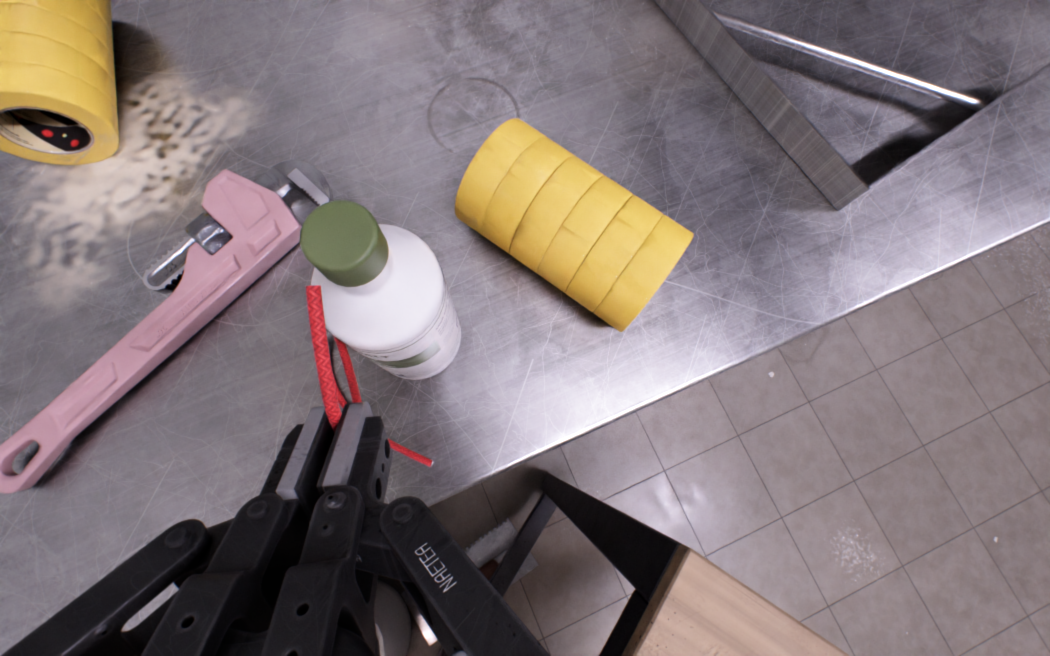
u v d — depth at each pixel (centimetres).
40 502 30.4
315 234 17.2
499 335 33.9
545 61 39.5
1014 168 38.5
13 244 34.4
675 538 111.1
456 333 30.2
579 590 107.9
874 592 109.5
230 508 30.7
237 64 38.5
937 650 106.9
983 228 37.1
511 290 34.7
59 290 33.7
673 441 116.5
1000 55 41.1
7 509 30.3
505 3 40.8
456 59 39.3
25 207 35.1
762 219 36.7
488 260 35.2
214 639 10.0
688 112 38.8
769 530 112.1
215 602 10.4
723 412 118.5
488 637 9.9
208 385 32.5
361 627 11.8
